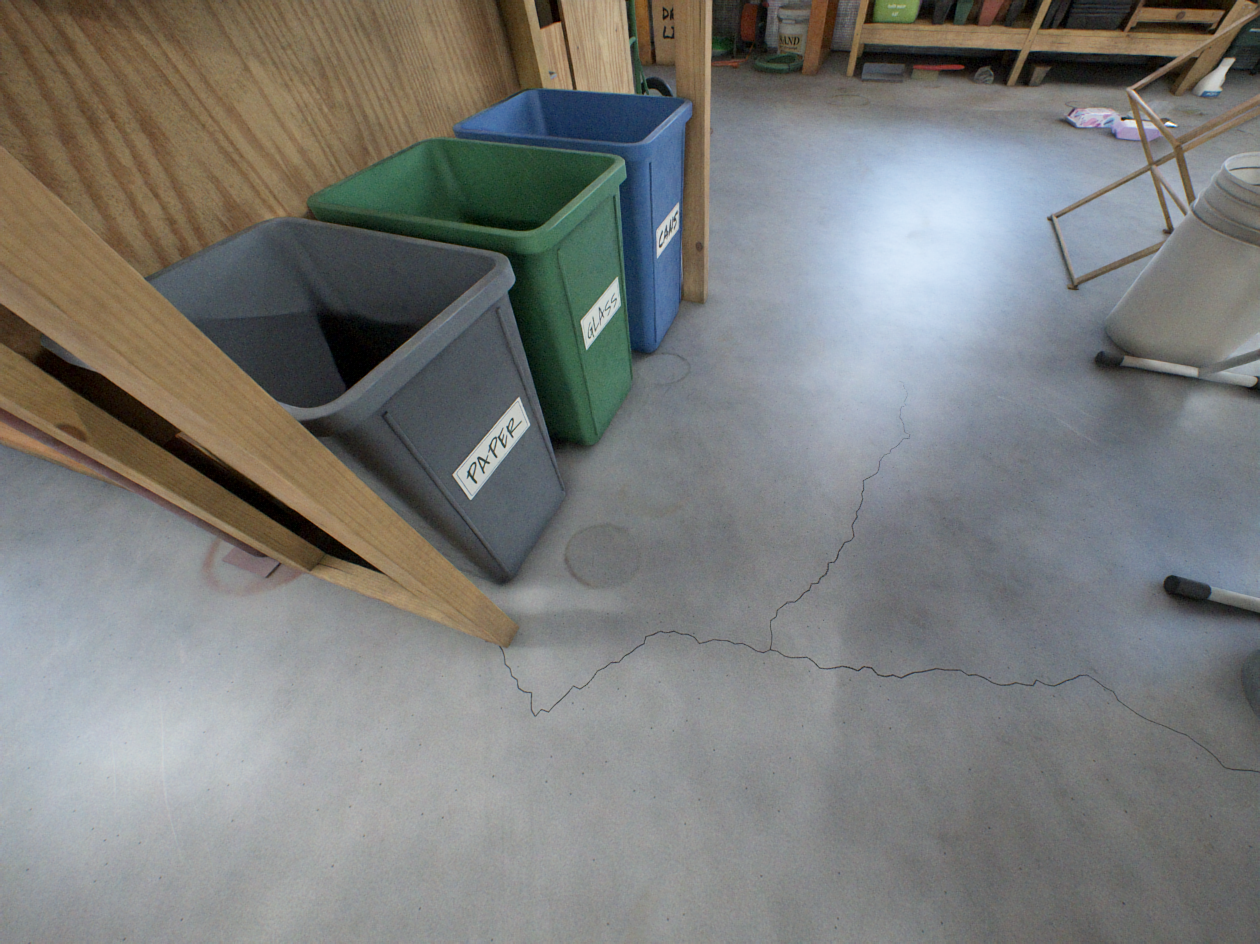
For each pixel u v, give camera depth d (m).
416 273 0.589
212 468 0.694
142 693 0.681
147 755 0.631
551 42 1.281
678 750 0.623
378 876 0.548
